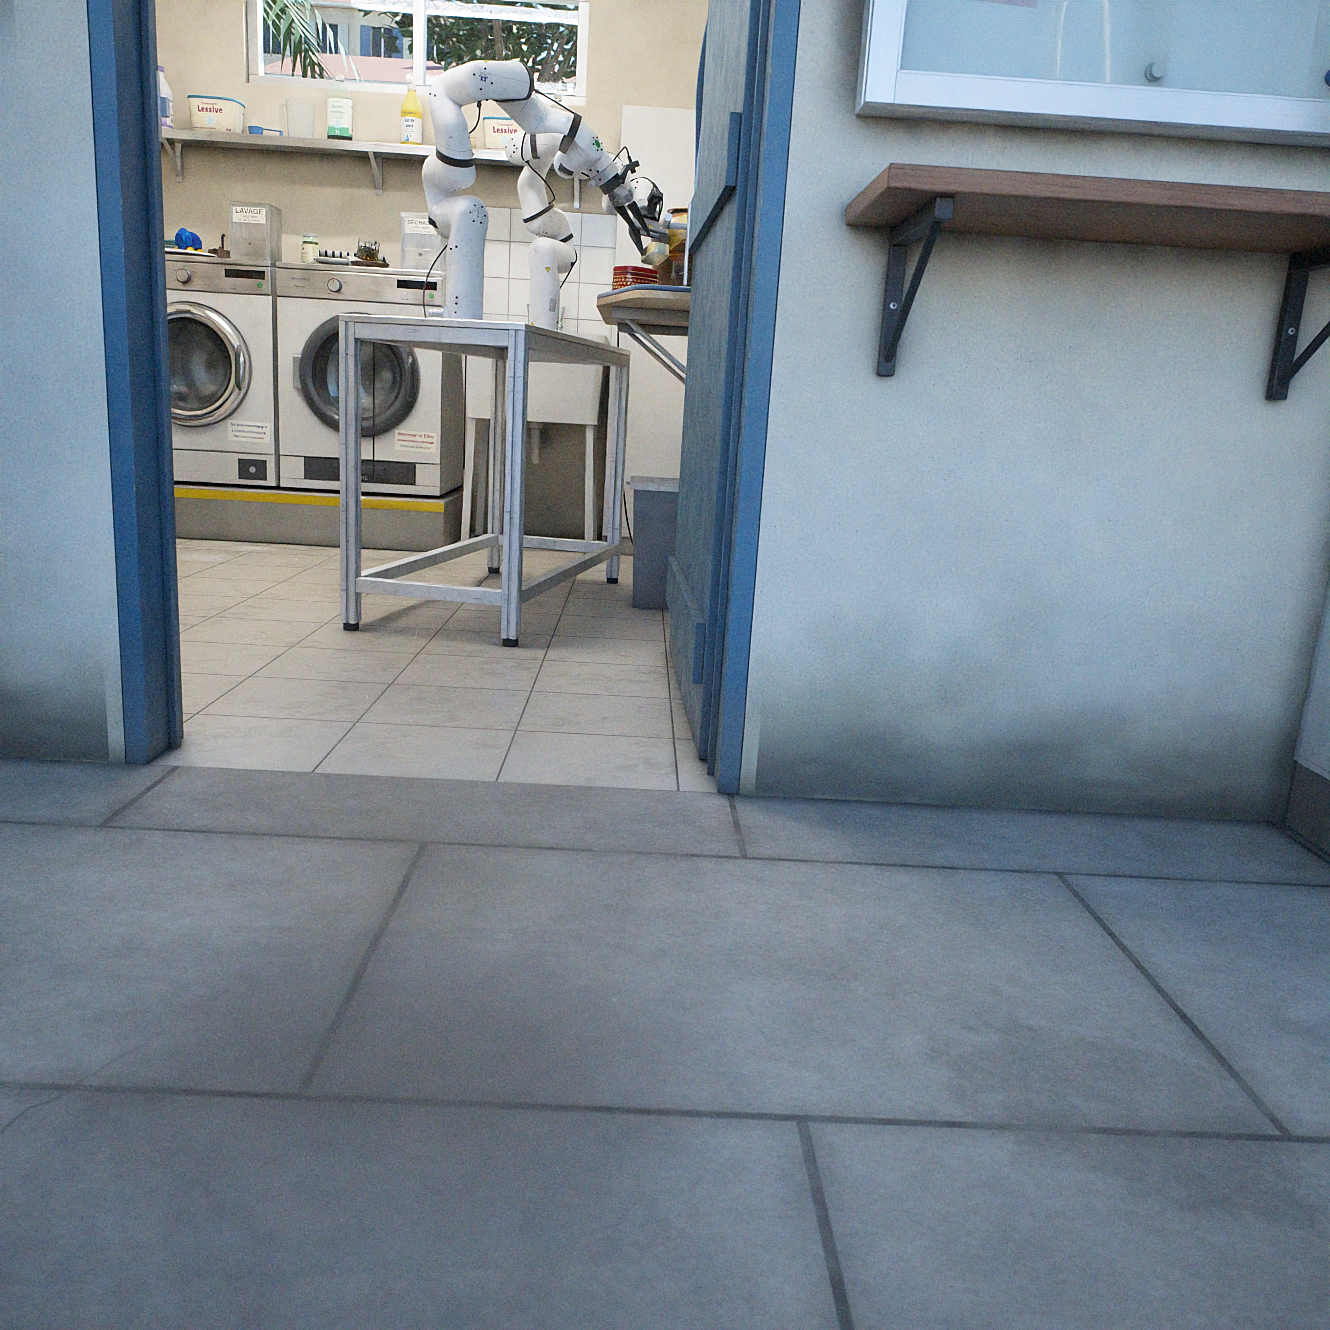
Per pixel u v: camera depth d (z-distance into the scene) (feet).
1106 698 6.051
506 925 4.462
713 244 7.138
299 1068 3.452
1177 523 5.843
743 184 5.914
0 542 5.764
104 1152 3.030
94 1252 2.685
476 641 9.505
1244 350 5.652
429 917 4.490
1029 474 5.773
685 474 8.595
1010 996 4.146
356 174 15.601
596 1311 2.601
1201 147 5.433
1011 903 4.951
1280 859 5.663
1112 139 5.418
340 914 4.470
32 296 5.497
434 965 4.118
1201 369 5.669
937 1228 2.934
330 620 9.992
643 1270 2.732
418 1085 3.404
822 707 6.035
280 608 10.384
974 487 5.784
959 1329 2.612
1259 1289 2.791
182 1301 2.559
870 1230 2.912
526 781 6.137
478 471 16.545
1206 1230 2.987
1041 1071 3.676
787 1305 2.652
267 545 14.269
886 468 5.754
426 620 10.242
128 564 5.800
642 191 10.834
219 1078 3.379
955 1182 3.115
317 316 14.046
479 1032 3.705
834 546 5.840
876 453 5.736
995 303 5.580
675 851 5.301
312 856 5.000
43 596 5.830
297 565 12.862
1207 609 5.949
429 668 8.490
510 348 8.831
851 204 5.323
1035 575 5.893
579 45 15.414
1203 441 5.750
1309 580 5.923
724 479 6.260
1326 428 5.746
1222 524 5.848
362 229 15.763
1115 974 4.362
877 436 5.717
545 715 7.427
